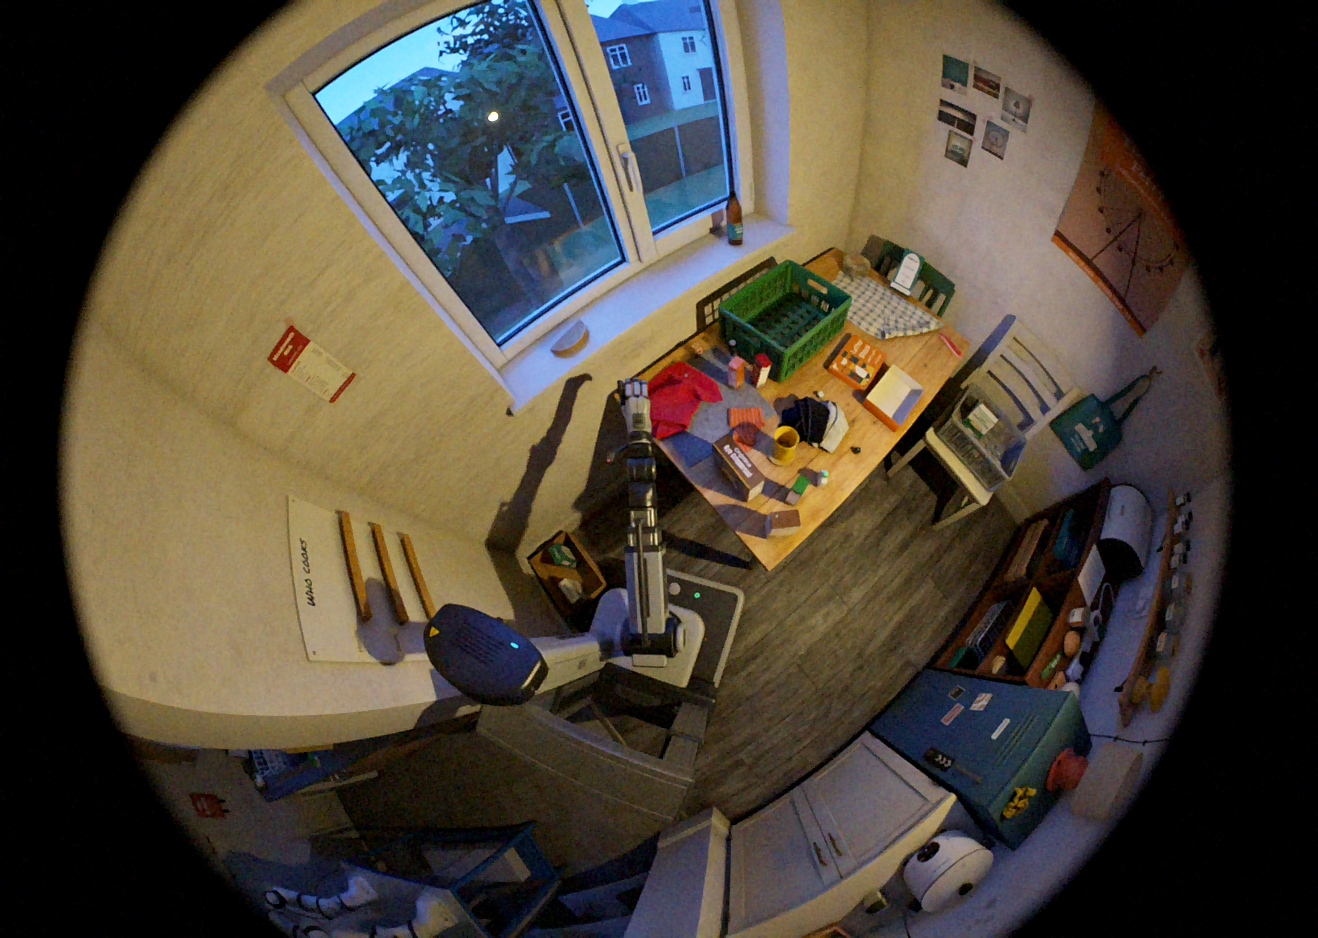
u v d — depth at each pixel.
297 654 0.362
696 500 1.803
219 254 0.210
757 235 1.105
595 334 1.047
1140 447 0.390
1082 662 0.415
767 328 1.205
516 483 1.308
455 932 0.404
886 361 1.071
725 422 1.107
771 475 1.016
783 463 1.014
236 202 0.177
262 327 0.379
